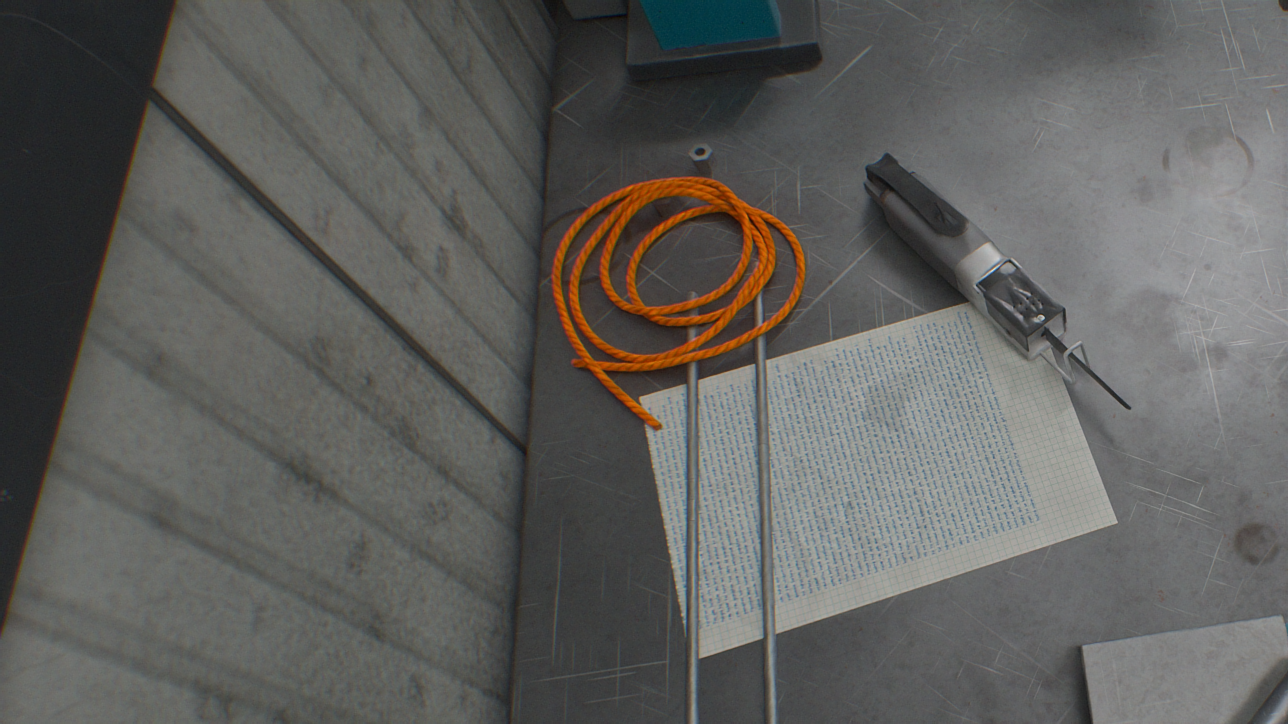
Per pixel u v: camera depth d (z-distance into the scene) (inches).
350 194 26.75
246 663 21.07
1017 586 30.34
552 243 35.36
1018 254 35.09
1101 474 31.78
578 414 32.69
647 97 37.98
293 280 24.13
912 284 34.62
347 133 27.00
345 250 26.21
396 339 27.82
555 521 31.23
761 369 32.98
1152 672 27.86
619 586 30.39
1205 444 32.18
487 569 30.66
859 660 29.47
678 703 29.00
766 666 29.11
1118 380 33.11
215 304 21.65
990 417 32.58
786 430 32.42
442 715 27.41
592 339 33.55
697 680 29.02
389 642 25.67
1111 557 30.69
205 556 20.44
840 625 29.88
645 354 33.57
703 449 32.17
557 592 30.32
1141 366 33.31
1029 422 32.50
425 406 28.71
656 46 37.93
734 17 37.05
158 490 19.57
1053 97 37.89
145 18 20.19
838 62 38.63
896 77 38.32
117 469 18.76
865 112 37.65
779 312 33.77
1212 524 31.10
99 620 17.97
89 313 18.01
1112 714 27.41
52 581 17.22
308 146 25.37
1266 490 31.54
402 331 28.15
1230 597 30.17
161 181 20.71
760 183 36.36
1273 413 32.60
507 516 32.26
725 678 29.28
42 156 17.55
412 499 27.48
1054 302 32.52
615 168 36.65
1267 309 34.16
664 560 30.71
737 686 29.18
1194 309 34.17
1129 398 32.84
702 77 38.36
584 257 34.86
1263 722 25.64
